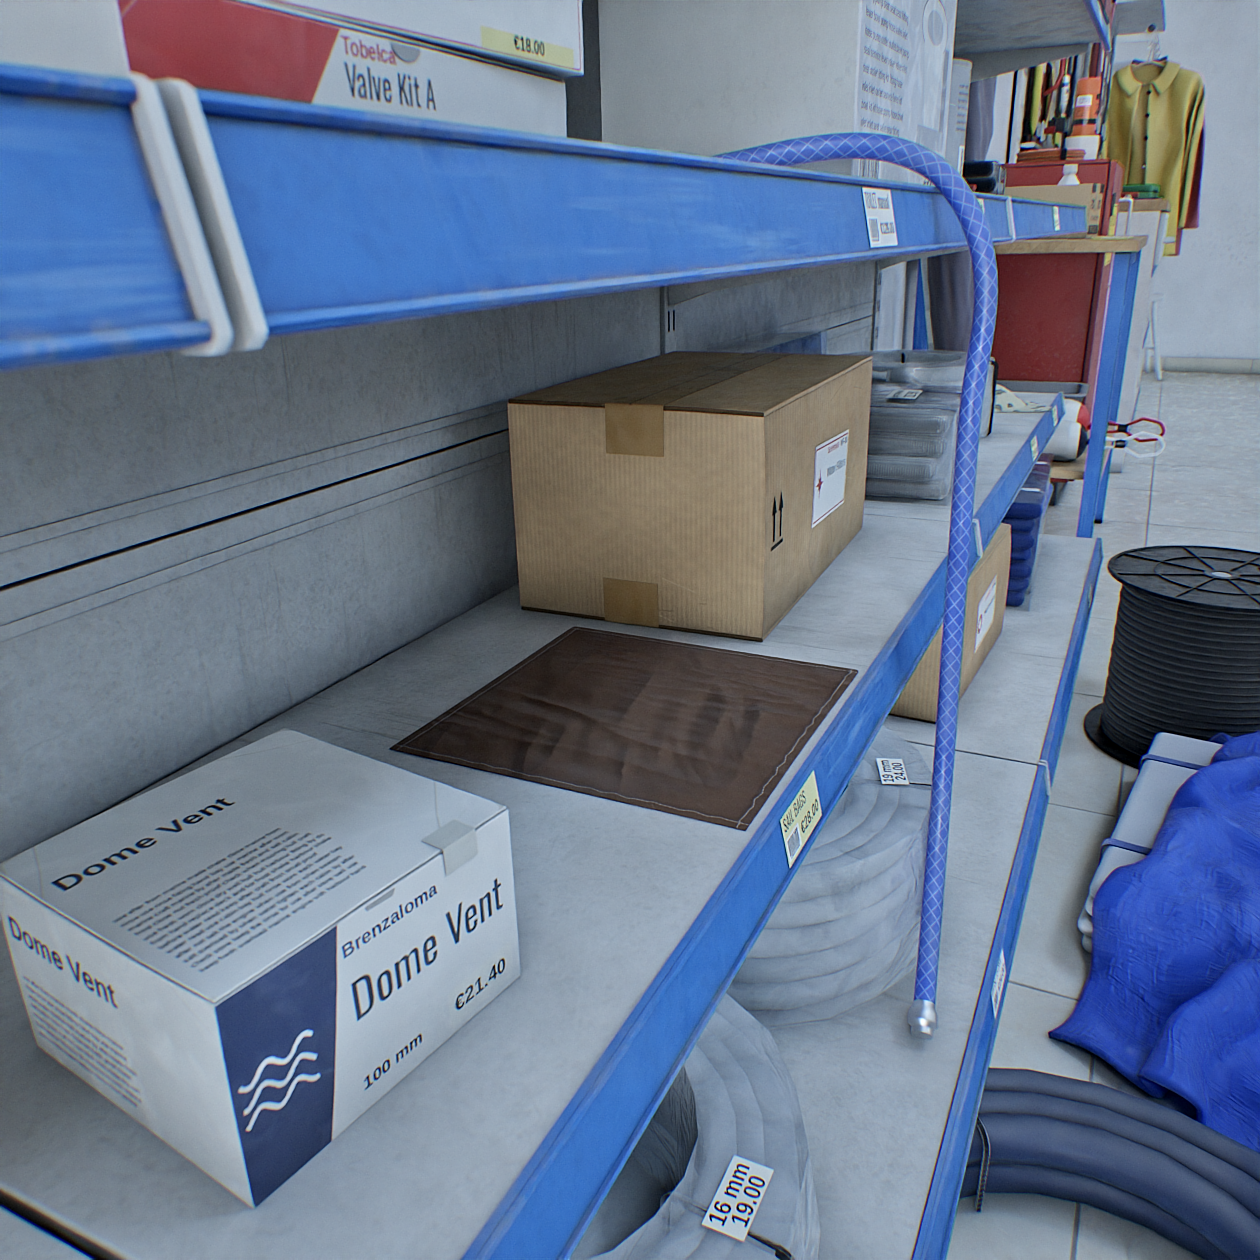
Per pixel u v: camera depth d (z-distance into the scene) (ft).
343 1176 1.162
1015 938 3.067
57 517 1.795
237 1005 1.057
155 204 0.545
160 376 1.941
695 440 2.519
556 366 3.219
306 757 1.512
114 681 1.944
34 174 0.488
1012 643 4.931
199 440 2.042
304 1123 1.161
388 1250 1.076
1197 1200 2.840
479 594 3.009
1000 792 3.642
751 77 2.418
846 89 2.335
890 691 2.553
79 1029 1.247
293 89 0.843
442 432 2.744
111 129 0.525
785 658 2.533
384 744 2.155
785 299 5.067
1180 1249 2.966
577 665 2.517
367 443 2.479
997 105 10.619
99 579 1.885
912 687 4.140
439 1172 1.164
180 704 2.090
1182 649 5.298
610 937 1.545
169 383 1.961
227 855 1.272
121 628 1.941
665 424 2.536
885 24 2.445
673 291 3.805
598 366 3.461
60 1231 1.127
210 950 1.105
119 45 0.704
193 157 0.562
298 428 2.276
